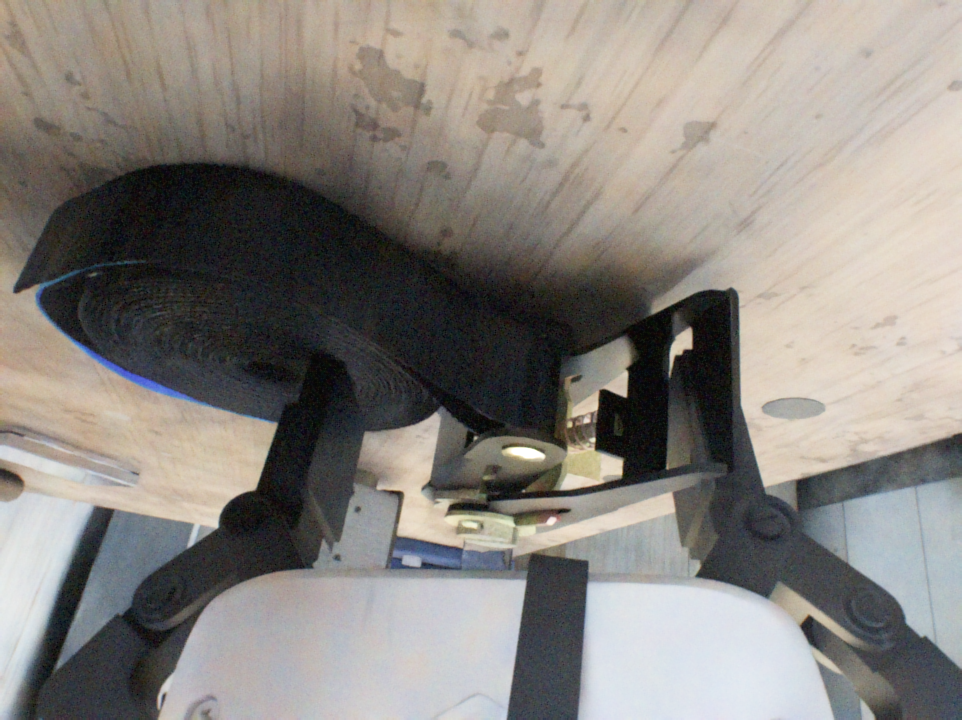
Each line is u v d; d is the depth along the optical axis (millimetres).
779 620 99
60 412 359
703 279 152
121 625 128
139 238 132
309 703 95
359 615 103
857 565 2652
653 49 98
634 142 116
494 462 163
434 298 142
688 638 97
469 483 187
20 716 1238
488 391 142
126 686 120
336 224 136
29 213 169
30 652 1207
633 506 365
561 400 192
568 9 94
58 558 1228
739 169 118
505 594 103
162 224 132
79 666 123
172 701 99
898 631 113
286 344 160
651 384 164
